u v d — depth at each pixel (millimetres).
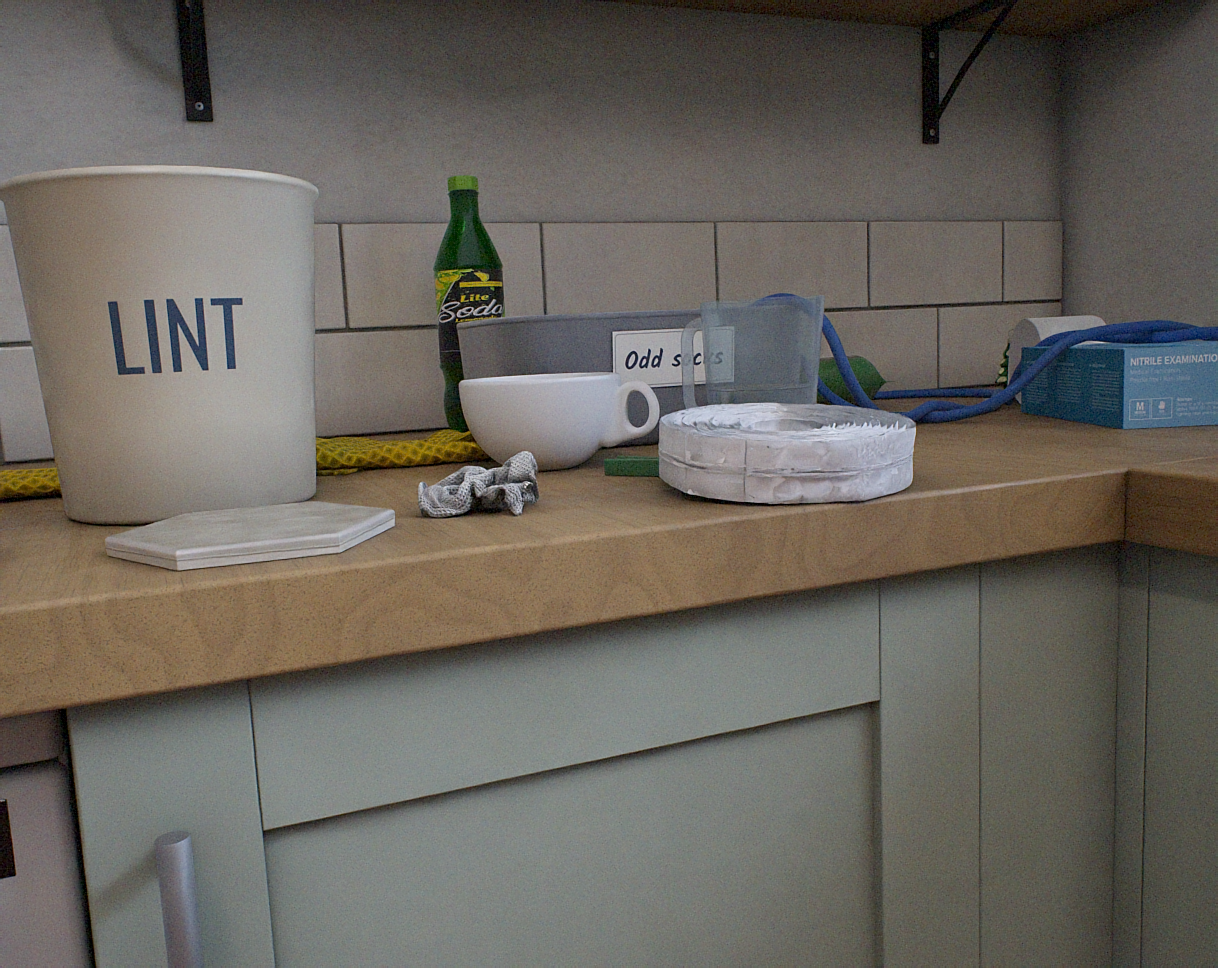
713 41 1127
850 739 549
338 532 436
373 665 439
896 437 507
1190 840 576
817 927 554
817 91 1182
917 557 521
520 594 442
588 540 452
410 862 463
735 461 502
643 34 1095
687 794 514
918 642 550
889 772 551
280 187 543
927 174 1251
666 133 1117
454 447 740
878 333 1236
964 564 534
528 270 1064
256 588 400
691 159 1131
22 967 423
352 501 583
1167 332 835
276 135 968
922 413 858
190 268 514
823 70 1182
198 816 418
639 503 527
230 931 428
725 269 1150
